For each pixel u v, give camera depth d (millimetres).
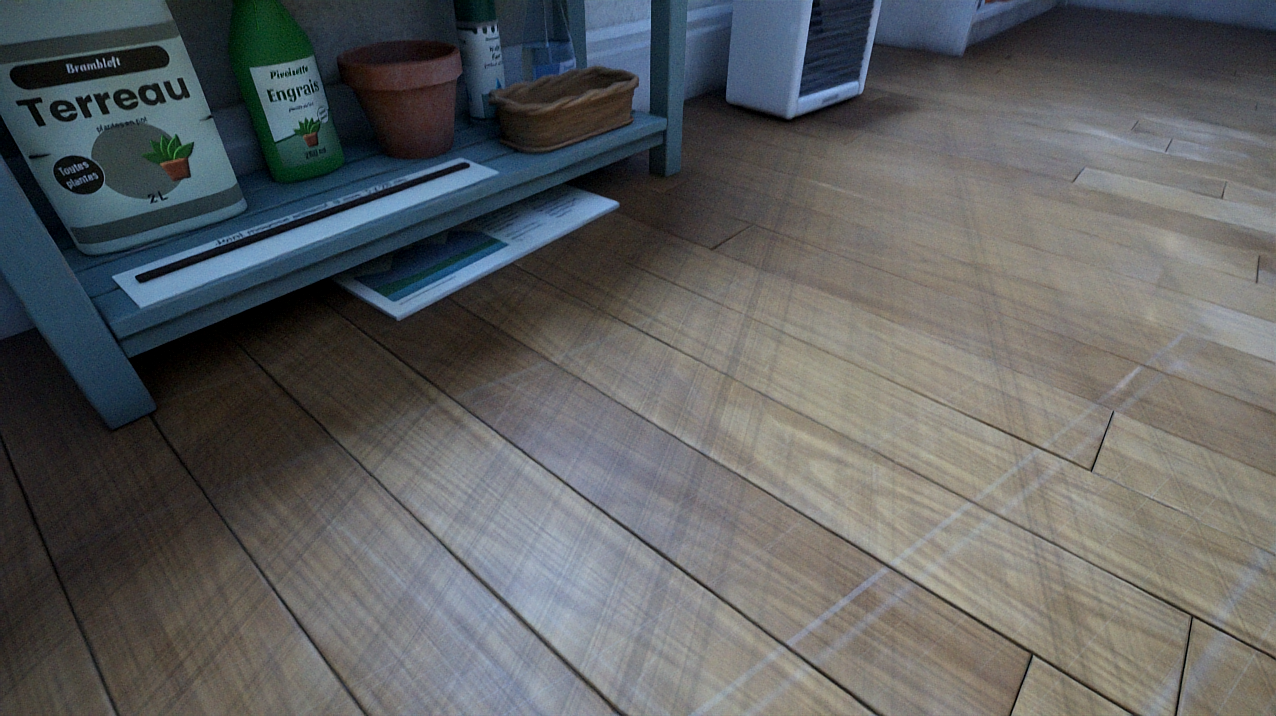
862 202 712
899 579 328
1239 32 1654
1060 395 447
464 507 364
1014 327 515
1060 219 683
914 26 1351
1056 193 742
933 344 495
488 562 335
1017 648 298
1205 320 527
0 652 290
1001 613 313
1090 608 315
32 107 386
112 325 384
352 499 367
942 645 299
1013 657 295
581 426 418
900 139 889
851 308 536
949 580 328
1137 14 1851
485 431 414
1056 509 365
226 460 391
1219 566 334
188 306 413
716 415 428
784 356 481
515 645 298
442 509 362
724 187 742
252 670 287
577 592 321
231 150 562
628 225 659
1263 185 774
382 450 399
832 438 411
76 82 395
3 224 326
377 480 380
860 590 323
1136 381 461
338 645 297
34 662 287
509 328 508
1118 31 1612
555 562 335
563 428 417
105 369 390
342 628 304
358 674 286
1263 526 355
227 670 286
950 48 1325
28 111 386
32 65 377
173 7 500
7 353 476
